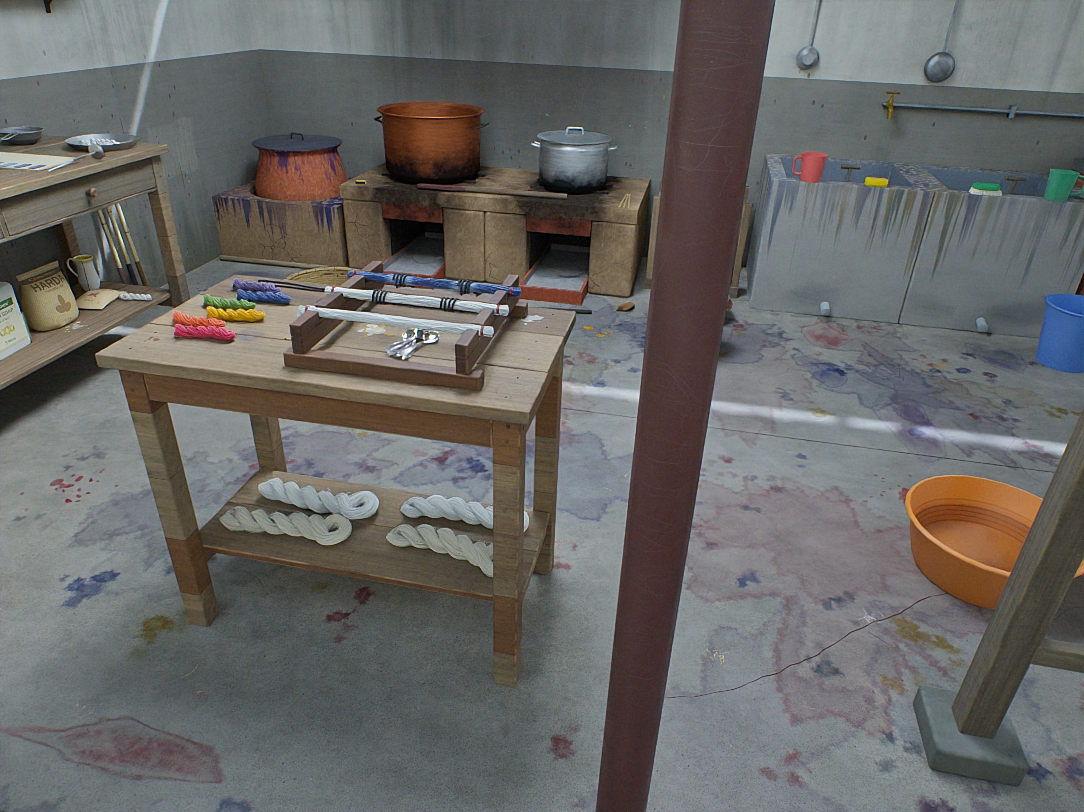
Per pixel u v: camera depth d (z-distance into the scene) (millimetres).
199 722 1640
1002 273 3573
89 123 3330
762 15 627
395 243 4262
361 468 2515
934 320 3743
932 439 2801
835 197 3566
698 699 1736
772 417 2909
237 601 1962
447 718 1670
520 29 4144
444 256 4337
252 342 1566
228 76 4237
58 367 3084
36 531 2180
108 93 3413
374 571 1758
